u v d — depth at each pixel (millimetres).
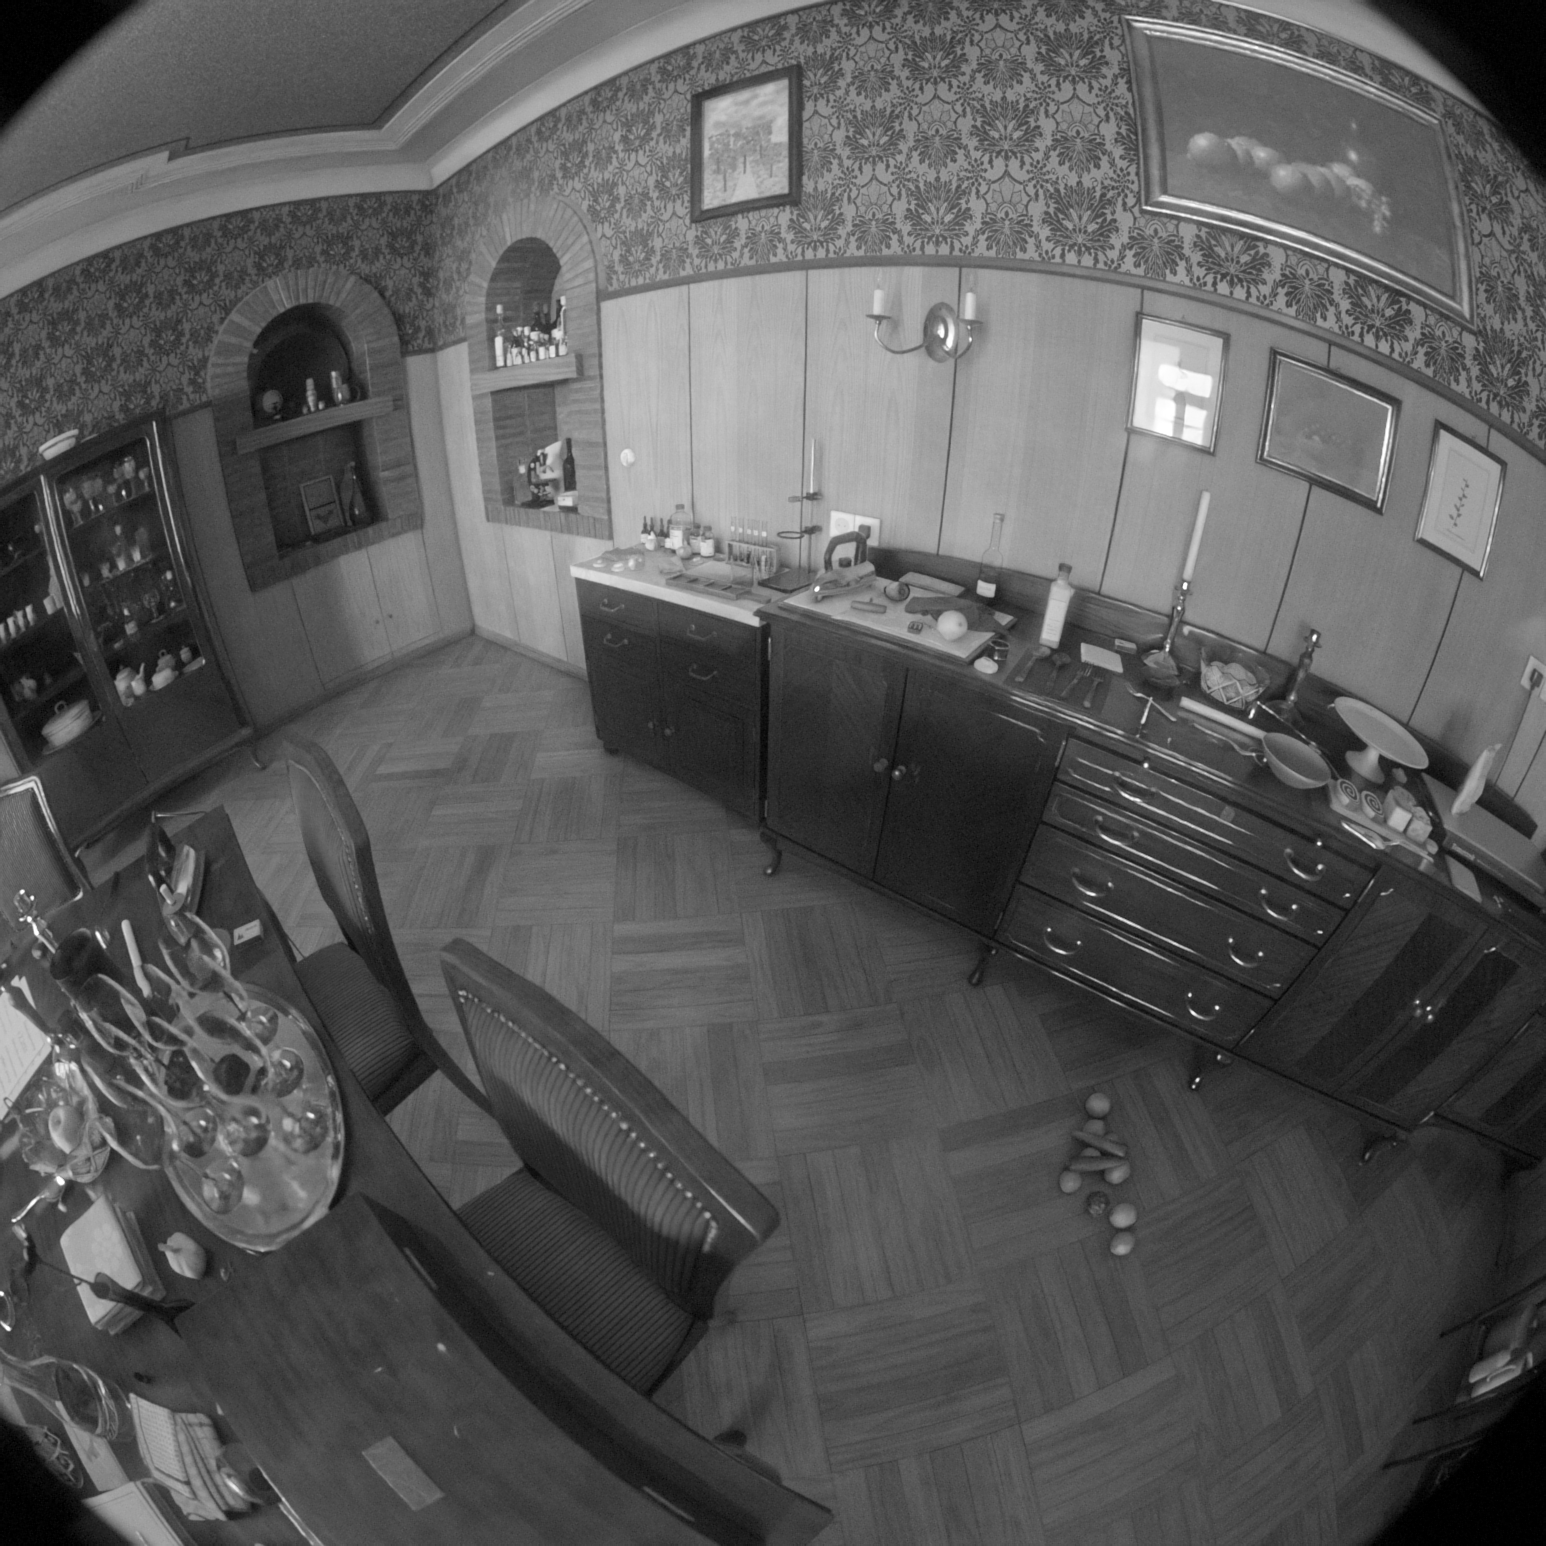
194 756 2096
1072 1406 656
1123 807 1119
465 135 1613
